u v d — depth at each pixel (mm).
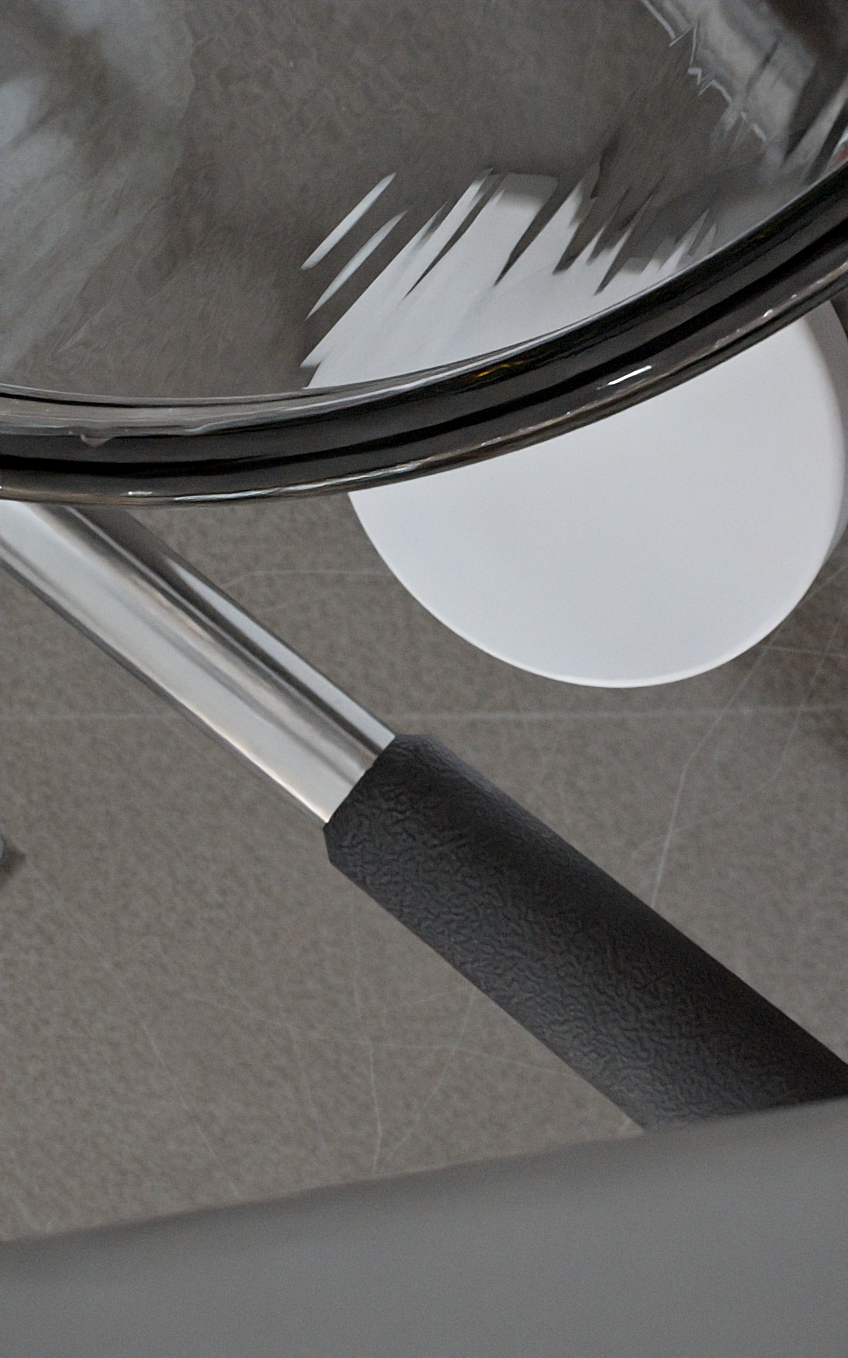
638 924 262
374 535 285
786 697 285
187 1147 329
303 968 315
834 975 294
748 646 277
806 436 267
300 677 265
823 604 280
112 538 265
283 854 311
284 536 297
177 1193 332
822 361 264
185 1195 332
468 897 261
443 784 262
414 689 298
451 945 263
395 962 311
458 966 264
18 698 315
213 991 320
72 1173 336
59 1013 328
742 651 277
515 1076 311
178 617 264
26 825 321
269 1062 321
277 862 311
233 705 264
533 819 265
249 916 315
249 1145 326
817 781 287
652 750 292
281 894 313
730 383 267
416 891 262
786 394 266
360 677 300
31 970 327
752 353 266
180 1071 326
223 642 264
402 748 264
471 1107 314
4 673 314
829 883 291
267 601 300
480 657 295
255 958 317
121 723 312
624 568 278
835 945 293
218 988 320
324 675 268
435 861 261
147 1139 331
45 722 315
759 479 270
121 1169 333
